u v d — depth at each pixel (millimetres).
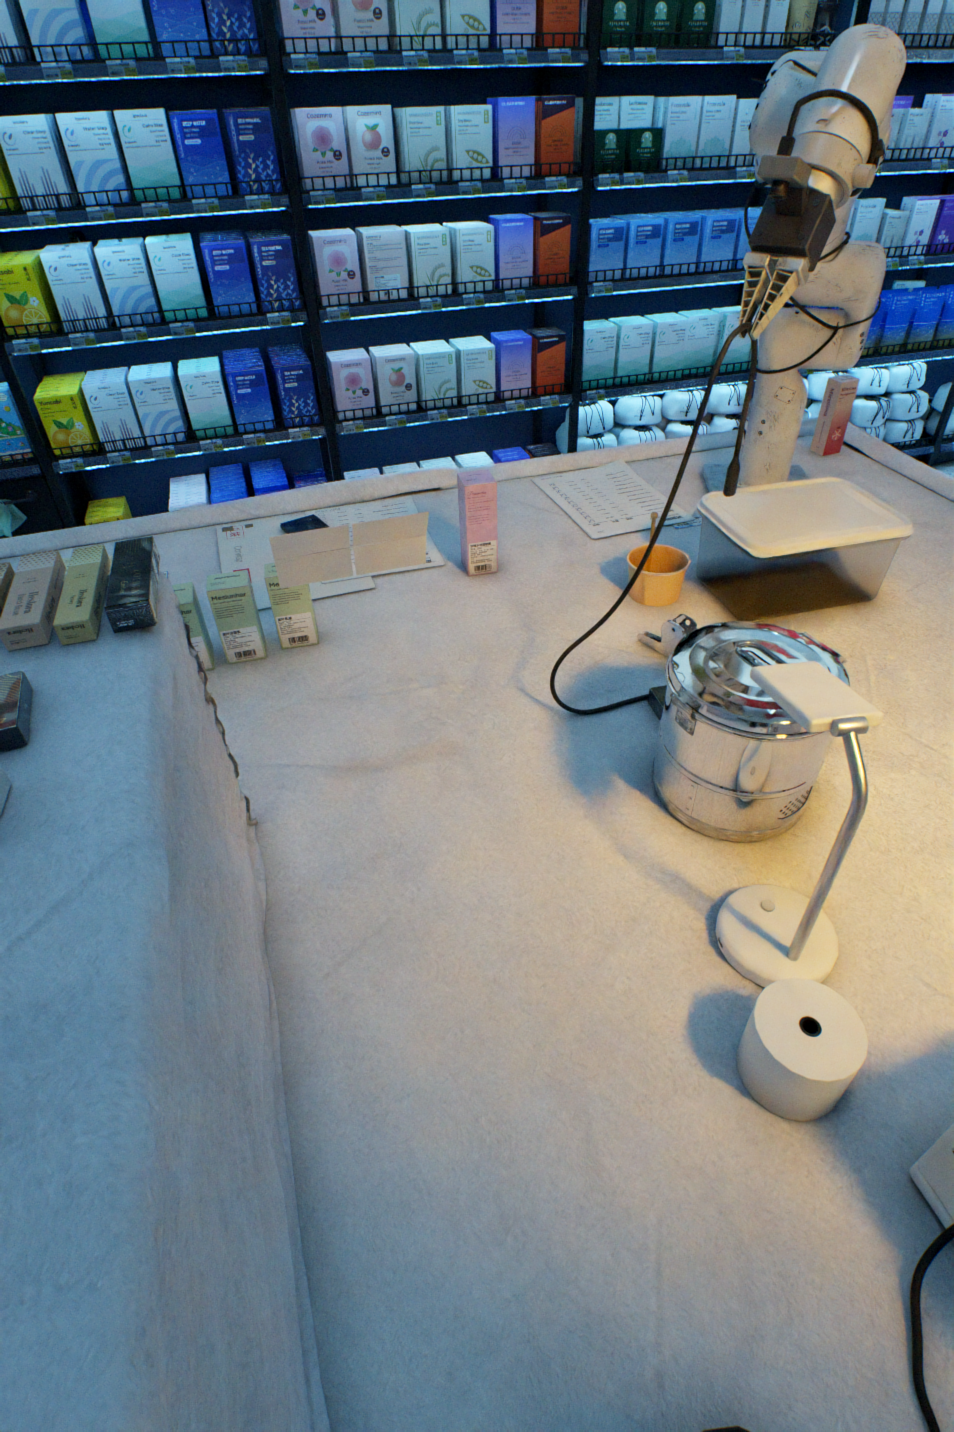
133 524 1407
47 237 2289
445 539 1365
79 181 1961
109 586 546
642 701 992
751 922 702
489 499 1178
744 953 677
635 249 2487
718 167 2385
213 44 1873
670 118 2275
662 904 746
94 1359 225
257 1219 420
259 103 2246
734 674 747
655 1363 474
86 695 479
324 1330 492
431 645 1106
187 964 408
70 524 2453
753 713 700
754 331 736
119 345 2524
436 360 2516
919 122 2501
